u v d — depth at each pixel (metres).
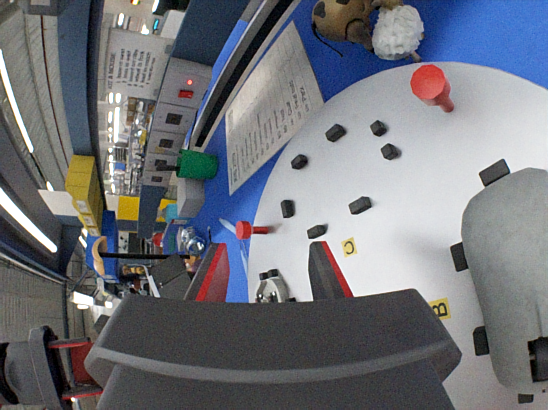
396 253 0.149
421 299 0.059
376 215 0.167
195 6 0.298
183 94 0.421
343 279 0.089
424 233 0.133
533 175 0.063
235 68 0.748
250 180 0.407
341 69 0.243
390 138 0.159
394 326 0.051
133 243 2.809
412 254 0.139
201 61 0.409
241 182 0.433
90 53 0.302
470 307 0.099
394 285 0.147
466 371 0.089
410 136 0.145
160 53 0.375
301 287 0.229
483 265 0.075
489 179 0.093
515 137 0.084
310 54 0.292
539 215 0.056
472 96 0.105
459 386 0.089
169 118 0.476
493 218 0.074
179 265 0.534
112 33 0.296
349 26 0.175
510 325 0.061
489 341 0.072
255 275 0.307
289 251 0.251
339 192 0.199
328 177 0.211
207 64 0.420
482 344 0.082
